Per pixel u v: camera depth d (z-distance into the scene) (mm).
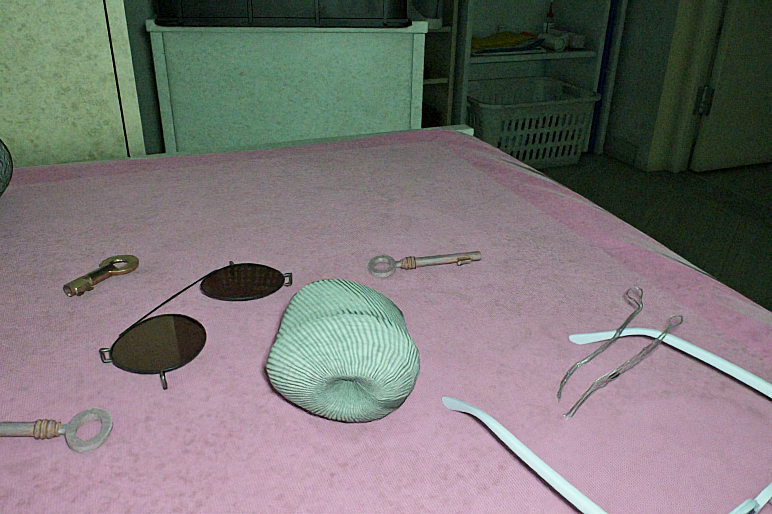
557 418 341
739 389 365
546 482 302
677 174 2203
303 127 1062
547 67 2465
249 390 357
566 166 2257
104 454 312
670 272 478
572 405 351
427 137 777
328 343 300
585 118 2185
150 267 482
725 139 2188
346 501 290
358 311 320
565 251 517
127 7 1884
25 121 697
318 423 335
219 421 335
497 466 310
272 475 303
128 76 718
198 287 457
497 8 2314
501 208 594
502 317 429
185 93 1026
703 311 435
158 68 1000
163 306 434
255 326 414
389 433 329
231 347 393
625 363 385
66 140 720
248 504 287
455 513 285
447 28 2007
